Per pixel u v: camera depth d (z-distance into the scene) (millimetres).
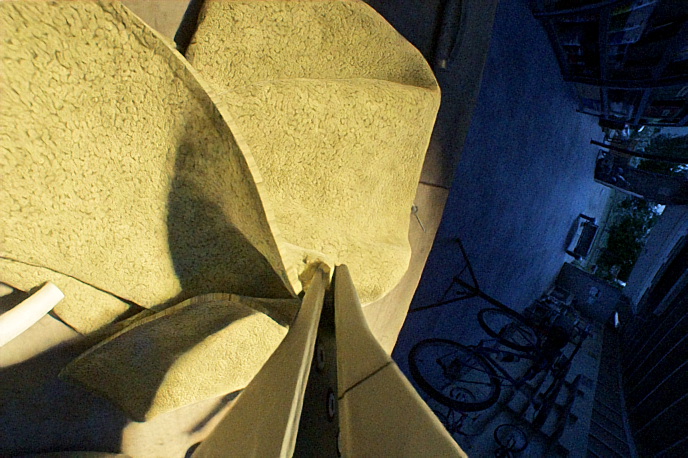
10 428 82
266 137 87
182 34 73
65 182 58
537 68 2109
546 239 4745
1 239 52
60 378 83
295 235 105
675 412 3087
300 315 64
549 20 1739
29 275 63
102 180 65
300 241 105
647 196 6494
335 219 119
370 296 118
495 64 1672
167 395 109
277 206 106
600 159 7009
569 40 1928
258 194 66
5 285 67
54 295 62
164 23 68
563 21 1774
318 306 67
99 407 100
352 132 98
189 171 76
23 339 74
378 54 100
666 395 3453
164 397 109
